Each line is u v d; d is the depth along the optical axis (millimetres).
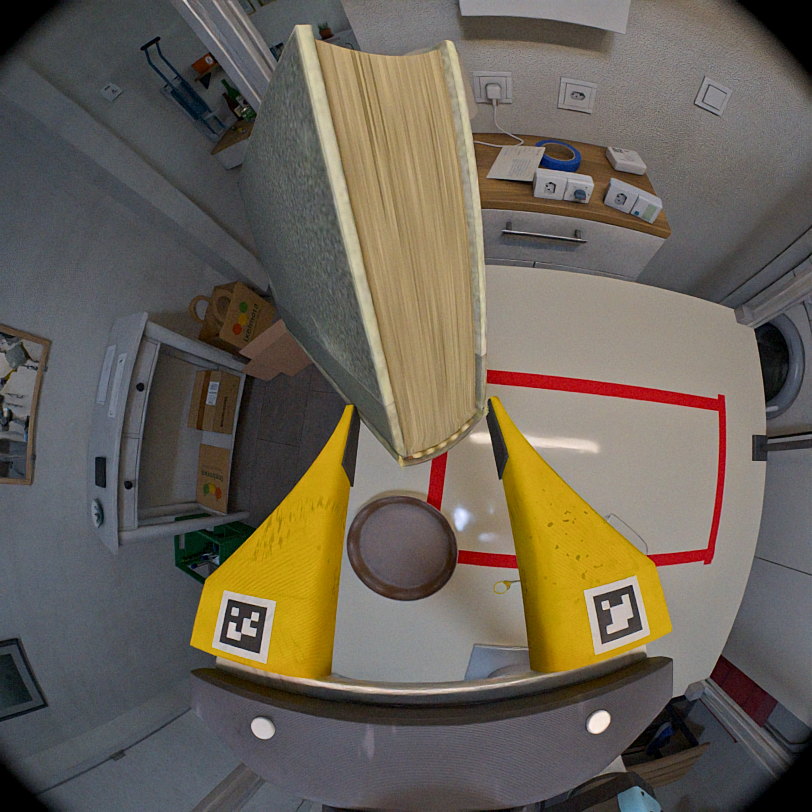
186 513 1331
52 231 445
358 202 57
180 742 574
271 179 84
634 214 395
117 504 717
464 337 98
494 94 382
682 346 422
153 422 1124
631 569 57
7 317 366
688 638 306
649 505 404
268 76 157
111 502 674
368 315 71
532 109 412
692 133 252
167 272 1062
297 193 69
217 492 1318
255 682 52
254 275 1504
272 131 60
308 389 1493
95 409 785
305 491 93
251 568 71
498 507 481
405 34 273
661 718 628
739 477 340
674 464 400
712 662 254
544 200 454
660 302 445
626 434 438
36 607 381
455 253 78
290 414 1498
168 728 623
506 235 578
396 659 471
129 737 414
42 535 513
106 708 461
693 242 582
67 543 623
